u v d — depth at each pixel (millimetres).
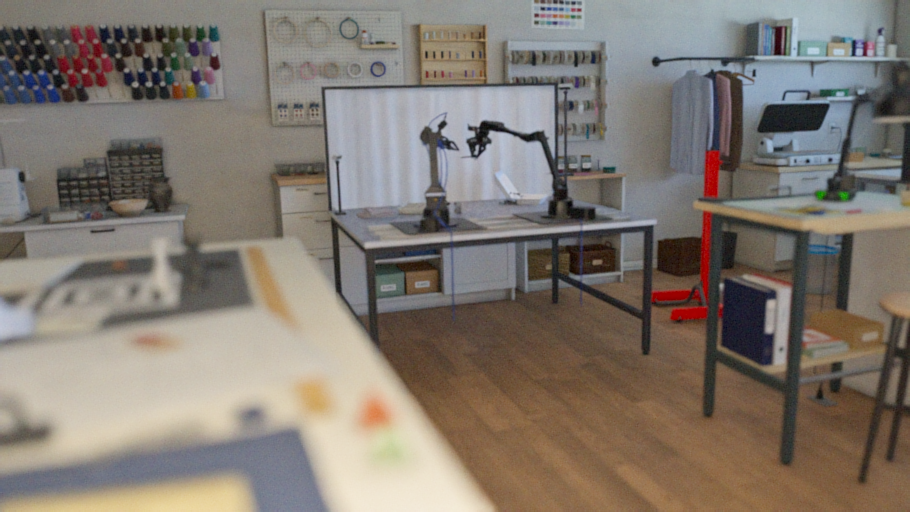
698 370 3552
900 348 2884
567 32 5235
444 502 686
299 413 900
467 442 2858
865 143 6284
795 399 2542
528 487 2504
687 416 3033
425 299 4802
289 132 4759
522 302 4887
